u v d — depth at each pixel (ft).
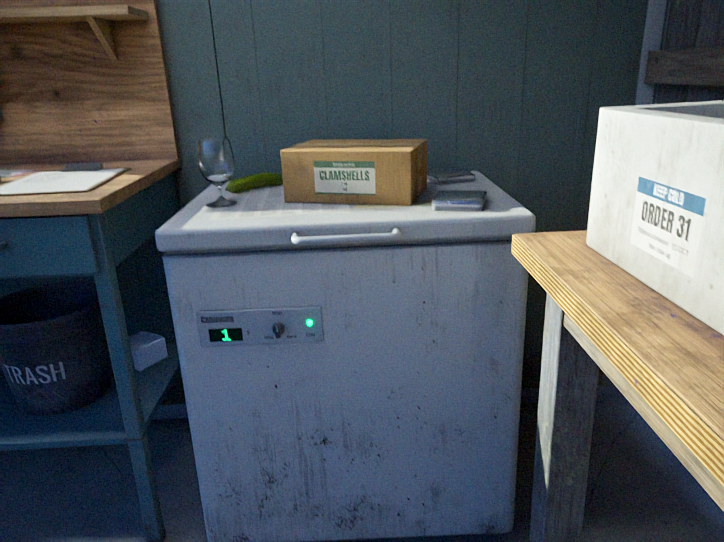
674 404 1.573
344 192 4.170
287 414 4.204
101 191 4.000
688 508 4.962
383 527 4.569
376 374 4.106
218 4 5.129
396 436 4.286
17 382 4.685
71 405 4.838
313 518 4.526
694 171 1.953
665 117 2.105
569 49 5.309
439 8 5.172
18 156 5.447
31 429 4.634
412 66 5.330
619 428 6.045
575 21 5.231
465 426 4.267
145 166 5.049
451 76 5.361
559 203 5.794
